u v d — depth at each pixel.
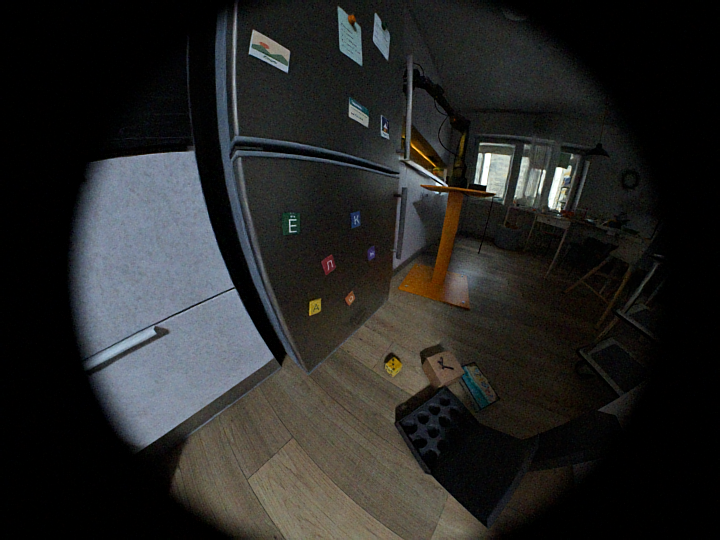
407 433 0.353
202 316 0.260
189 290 0.229
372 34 0.222
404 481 0.251
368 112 0.341
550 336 0.643
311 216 0.332
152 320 0.171
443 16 0.545
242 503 0.153
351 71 0.246
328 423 0.397
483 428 0.309
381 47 0.263
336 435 0.366
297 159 0.256
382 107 0.375
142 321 0.155
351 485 0.244
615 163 0.936
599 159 0.791
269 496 0.188
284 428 0.362
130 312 0.136
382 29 0.230
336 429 0.383
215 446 0.253
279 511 0.163
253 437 0.314
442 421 0.392
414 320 0.860
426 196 1.238
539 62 0.636
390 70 0.331
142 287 0.152
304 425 0.382
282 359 0.601
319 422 0.397
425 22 0.640
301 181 0.281
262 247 0.261
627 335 0.462
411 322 0.846
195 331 0.249
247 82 0.130
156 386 0.170
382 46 0.263
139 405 0.131
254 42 0.100
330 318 0.502
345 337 0.621
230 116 0.147
